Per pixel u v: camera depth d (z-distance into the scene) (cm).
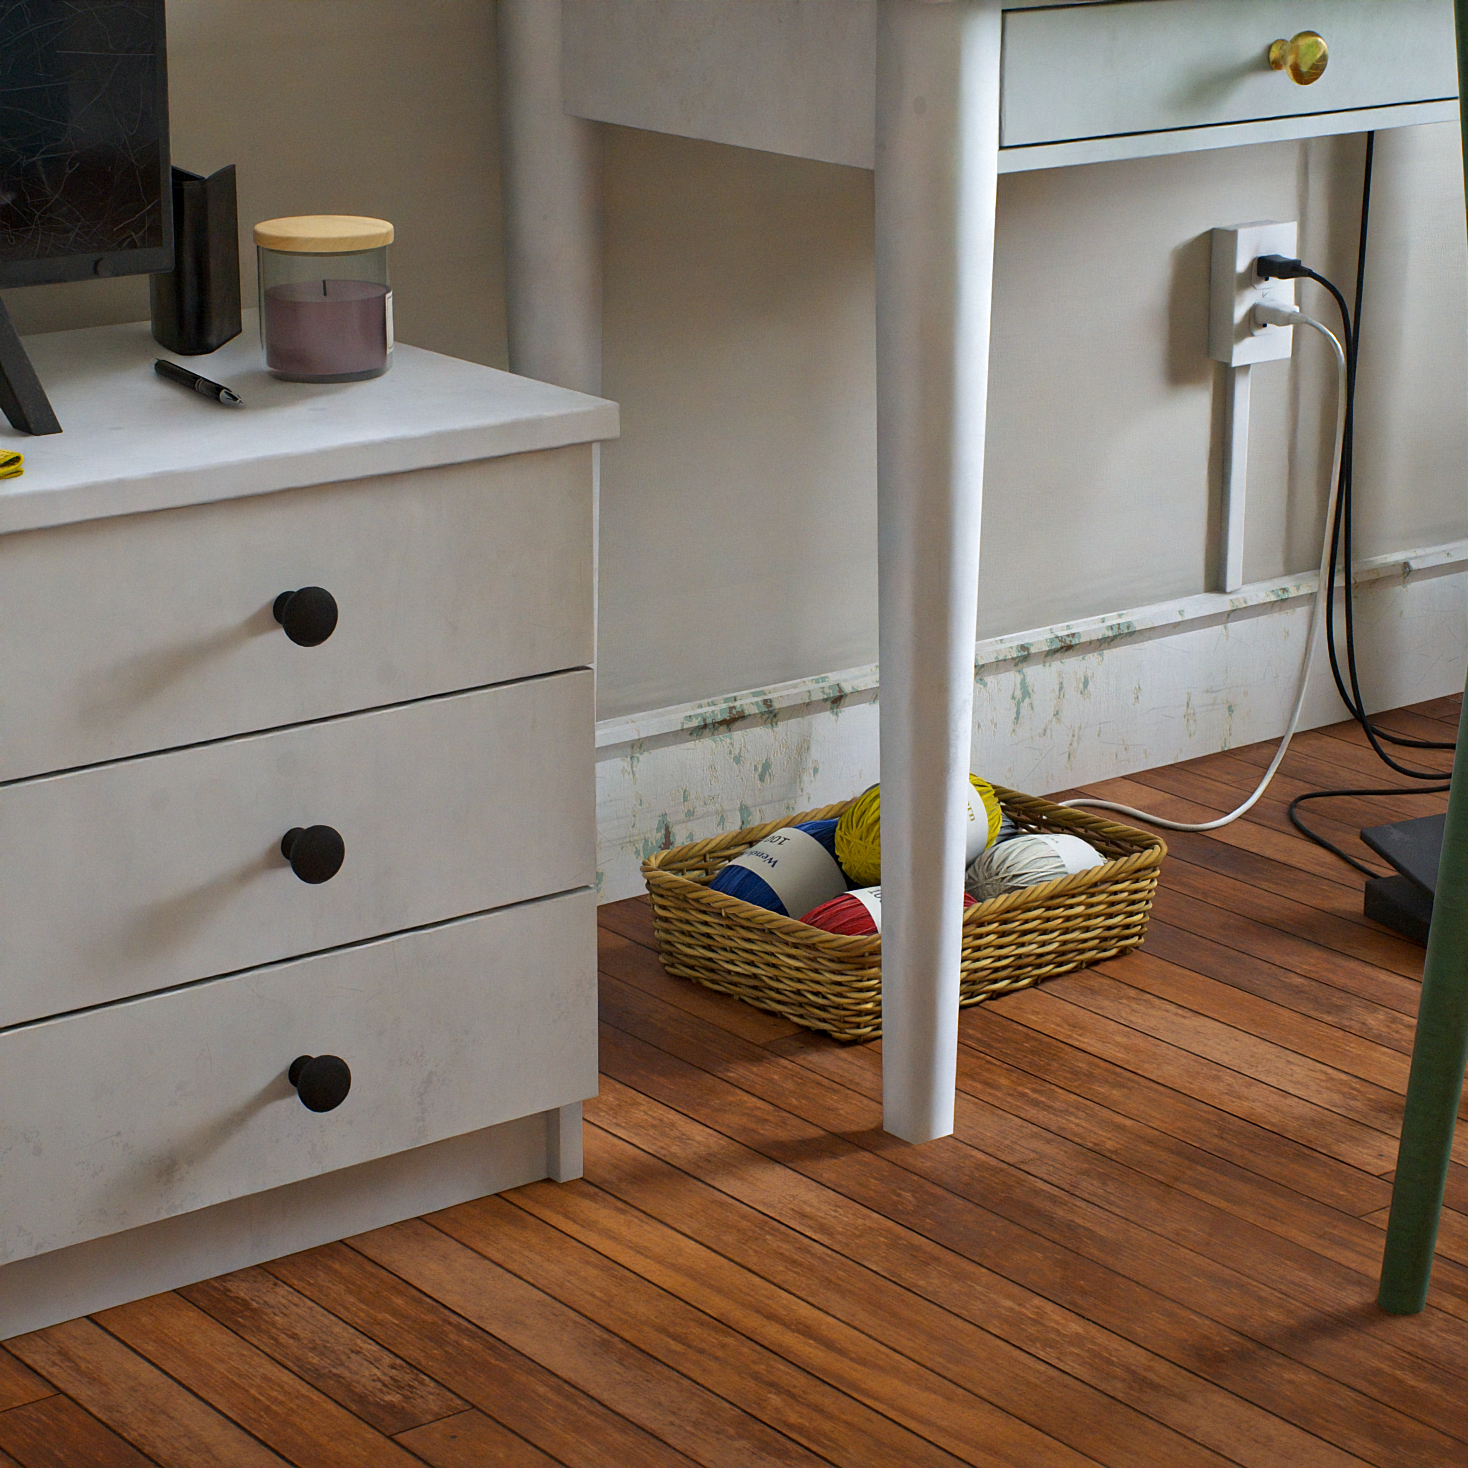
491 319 268.2
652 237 275.4
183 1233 218.9
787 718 292.5
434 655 216.6
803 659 293.9
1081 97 229.1
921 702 231.3
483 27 262.1
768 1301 218.1
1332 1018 262.3
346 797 215.1
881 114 223.8
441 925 221.7
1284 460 322.6
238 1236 221.4
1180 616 316.4
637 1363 210.4
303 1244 224.5
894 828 235.9
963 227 223.8
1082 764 313.6
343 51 255.6
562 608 221.5
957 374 226.4
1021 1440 201.7
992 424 300.6
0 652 199.1
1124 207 304.1
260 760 210.8
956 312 225.1
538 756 223.0
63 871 204.6
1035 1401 206.1
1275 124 240.2
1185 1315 216.5
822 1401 206.0
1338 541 329.3
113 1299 217.0
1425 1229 215.1
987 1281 220.8
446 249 264.5
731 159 278.2
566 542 220.6
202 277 231.4
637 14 244.0
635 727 282.9
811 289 285.8
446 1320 215.6
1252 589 322.8
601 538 278.9
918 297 224.2
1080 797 311.1
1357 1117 245.1
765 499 287.8
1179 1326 215.1
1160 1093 248.9
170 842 208.4
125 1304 217.5
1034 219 298.3
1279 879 291.1
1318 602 310.6
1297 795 311.8
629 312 275.7
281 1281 220.6
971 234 224.3
